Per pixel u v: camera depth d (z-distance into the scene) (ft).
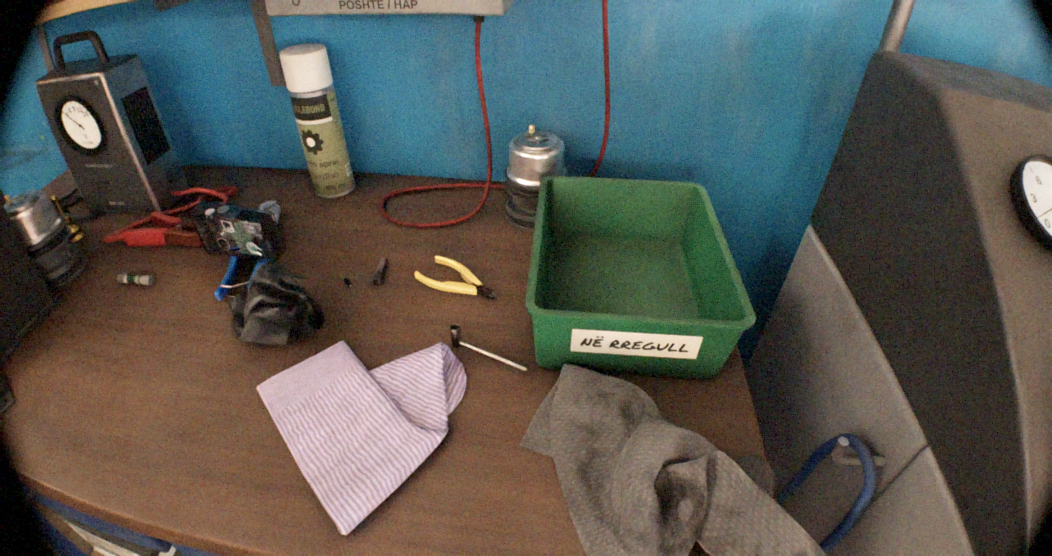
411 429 1.393
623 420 1.425
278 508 1.239
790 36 2.040
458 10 1.796
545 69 2.253
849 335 1.683
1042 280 1.025
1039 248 1.058
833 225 1.856
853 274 1.689
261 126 2.572
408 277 1.991
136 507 1.199
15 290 1.592
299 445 1.372
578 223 2.166
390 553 1.168
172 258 2.057
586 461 1.361
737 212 2.621
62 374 1.528
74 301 1.821
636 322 1.406
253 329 1.589
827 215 1.908
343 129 2.544
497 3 1.768
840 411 1.690
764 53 2.100
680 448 1.269
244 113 2.530
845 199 1.775
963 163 1.170
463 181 2.619
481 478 1.334
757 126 2.314
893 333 1.430
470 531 1.220
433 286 1.927
